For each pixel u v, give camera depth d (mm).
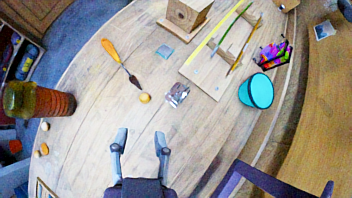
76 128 254
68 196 219
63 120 244
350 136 85
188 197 316
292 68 364
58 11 822
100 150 269
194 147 329
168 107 319
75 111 256
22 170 455
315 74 231
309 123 198
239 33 378
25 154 666
